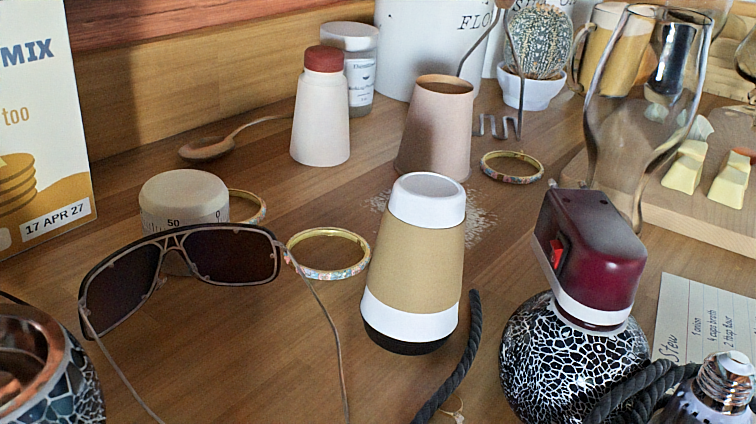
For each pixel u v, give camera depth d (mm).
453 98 575
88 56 547
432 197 362
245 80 704
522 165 667
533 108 811
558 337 332
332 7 781
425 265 372
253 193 553
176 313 419
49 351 224
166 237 406
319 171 614
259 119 670
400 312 386
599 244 319
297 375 381
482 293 467
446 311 393
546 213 366
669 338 440
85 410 225
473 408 370
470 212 569
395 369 392
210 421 346
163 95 623
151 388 362
